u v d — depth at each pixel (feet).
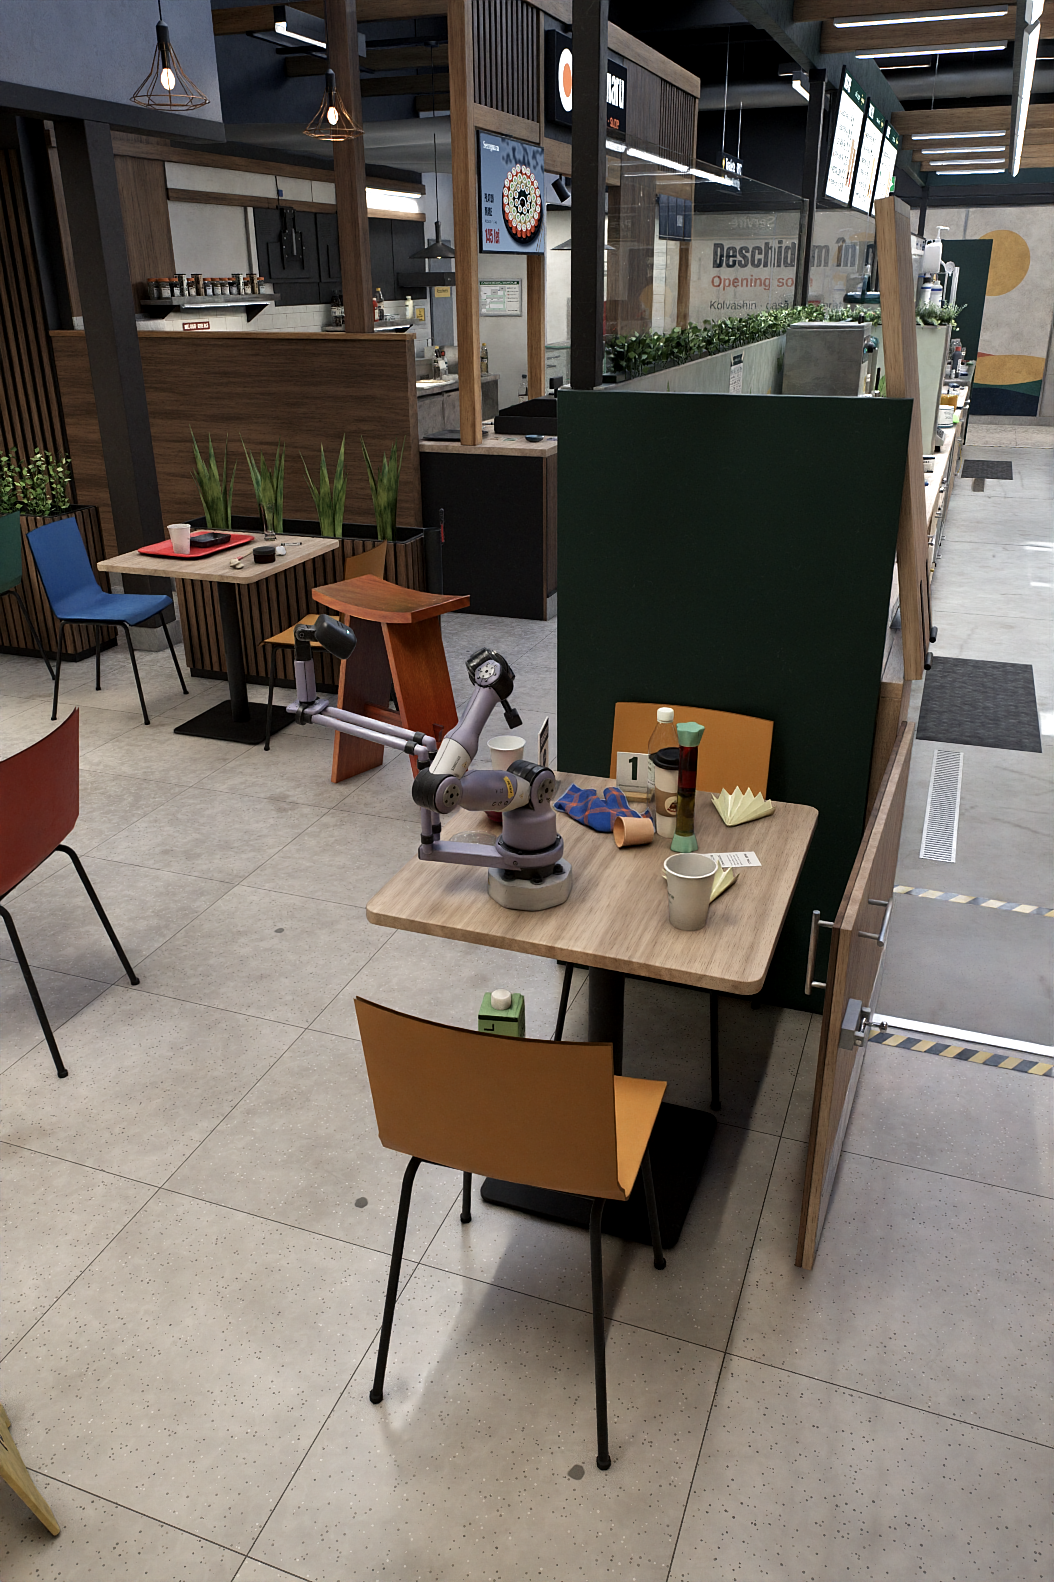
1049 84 40.412
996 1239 7.554
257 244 27.038
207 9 18.629
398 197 33.122
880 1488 6.015
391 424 20.346
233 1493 6.018
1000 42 15.533
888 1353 6.765
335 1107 8.805
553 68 21.070
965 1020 9.763
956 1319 6.980
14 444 23.265
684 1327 6.943
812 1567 5.651
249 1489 6.037
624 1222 7.644
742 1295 7.157
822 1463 6.144
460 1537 5.799
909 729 8.579
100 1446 6.266
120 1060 9.354
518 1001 6.421
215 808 13.776
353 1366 6.713
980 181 38.674
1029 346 45.902
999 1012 9.864
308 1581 5.609
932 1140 8.419
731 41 41.983
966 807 13.636
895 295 7.697
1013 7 15.330
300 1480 6.080
